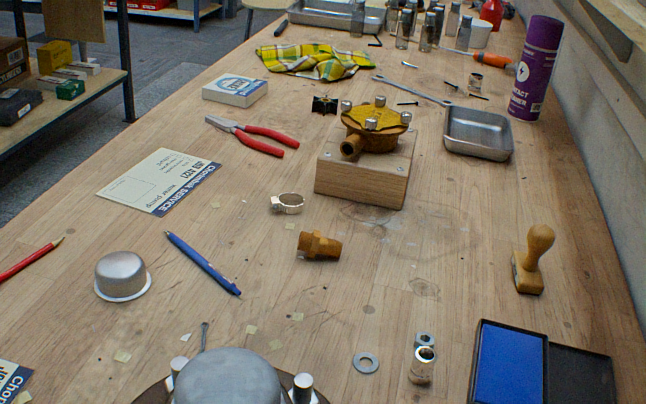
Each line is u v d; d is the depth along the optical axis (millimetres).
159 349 469
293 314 522
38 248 568
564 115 1099
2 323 471
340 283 567
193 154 776
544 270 613
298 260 594
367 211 688
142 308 510
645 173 634
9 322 473
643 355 501
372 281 574
